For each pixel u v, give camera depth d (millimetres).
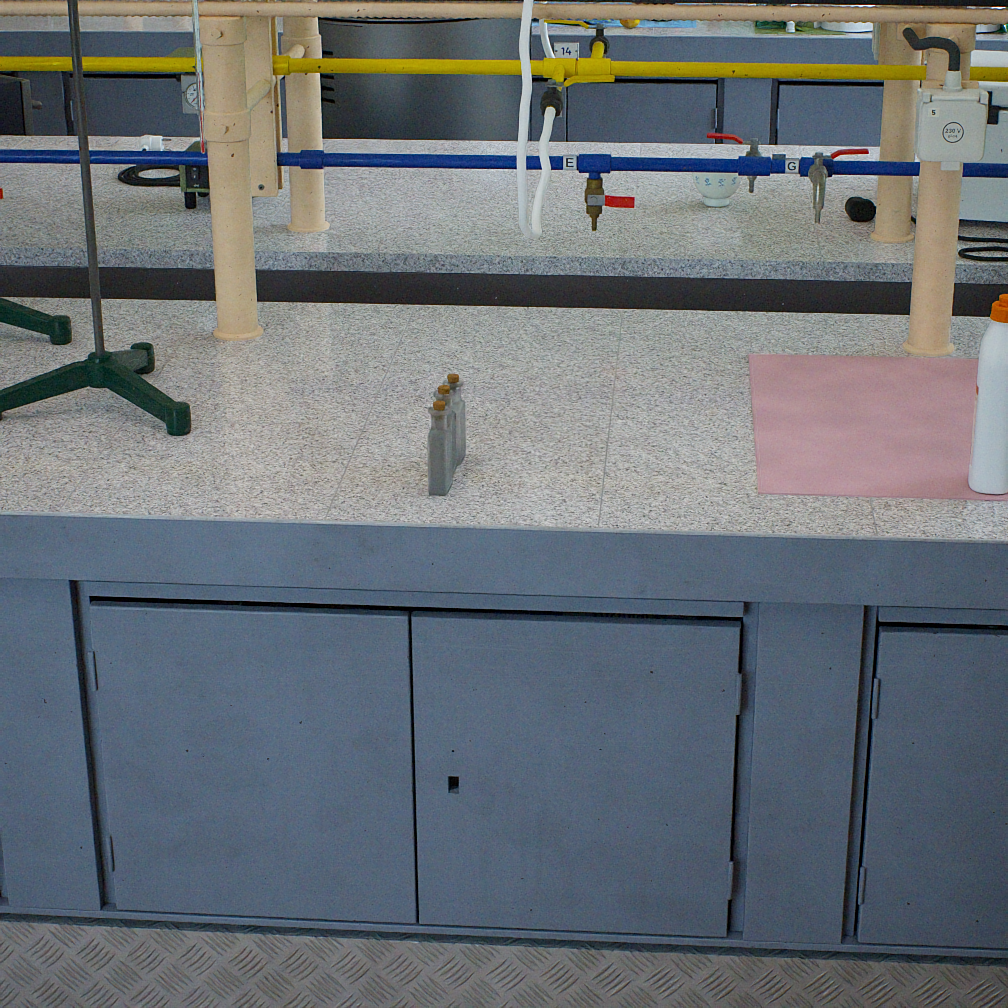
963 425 2547
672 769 2396
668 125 5197
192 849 2494
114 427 2564
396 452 2479
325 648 2375
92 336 2901
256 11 2720
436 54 4277
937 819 2390
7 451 2490
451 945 2514
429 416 2593
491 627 2347
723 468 2425
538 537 2273
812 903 2447
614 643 2341
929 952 2459
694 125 5191
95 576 2338
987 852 2401
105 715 2434
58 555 2332
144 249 3317
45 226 3452
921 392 2659
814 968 2481
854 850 2437
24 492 2369
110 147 3991
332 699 2400
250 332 2889
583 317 2967
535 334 2896
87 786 2474
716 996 2509
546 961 2511
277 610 2368
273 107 3047
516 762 2410
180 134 5314
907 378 2709
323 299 3322
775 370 2741
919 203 2748
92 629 2392
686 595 2283
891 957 2479
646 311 2992
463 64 3016
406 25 4246
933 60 2667
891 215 3316
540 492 2360
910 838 2403
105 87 5284
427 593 2338
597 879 2460
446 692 2383
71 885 2529
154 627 2384
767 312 2985
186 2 2729
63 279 3348
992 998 2476
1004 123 3334
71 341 2876
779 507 2315
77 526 2316
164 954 2556
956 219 2745
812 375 2722
